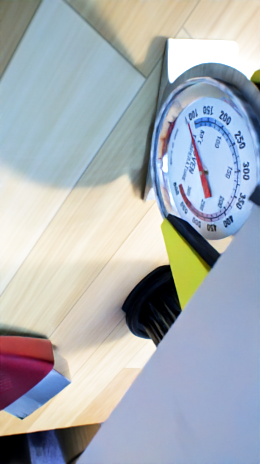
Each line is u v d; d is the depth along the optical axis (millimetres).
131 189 140
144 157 133
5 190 115
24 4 86
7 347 144
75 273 157
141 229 158
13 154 109
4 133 104
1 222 122
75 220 137
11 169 112
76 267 154
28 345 156
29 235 132
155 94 118
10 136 105
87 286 166
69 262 150
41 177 118
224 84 84
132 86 112
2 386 148
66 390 223
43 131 108
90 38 98
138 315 192
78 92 106
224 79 86
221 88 84
